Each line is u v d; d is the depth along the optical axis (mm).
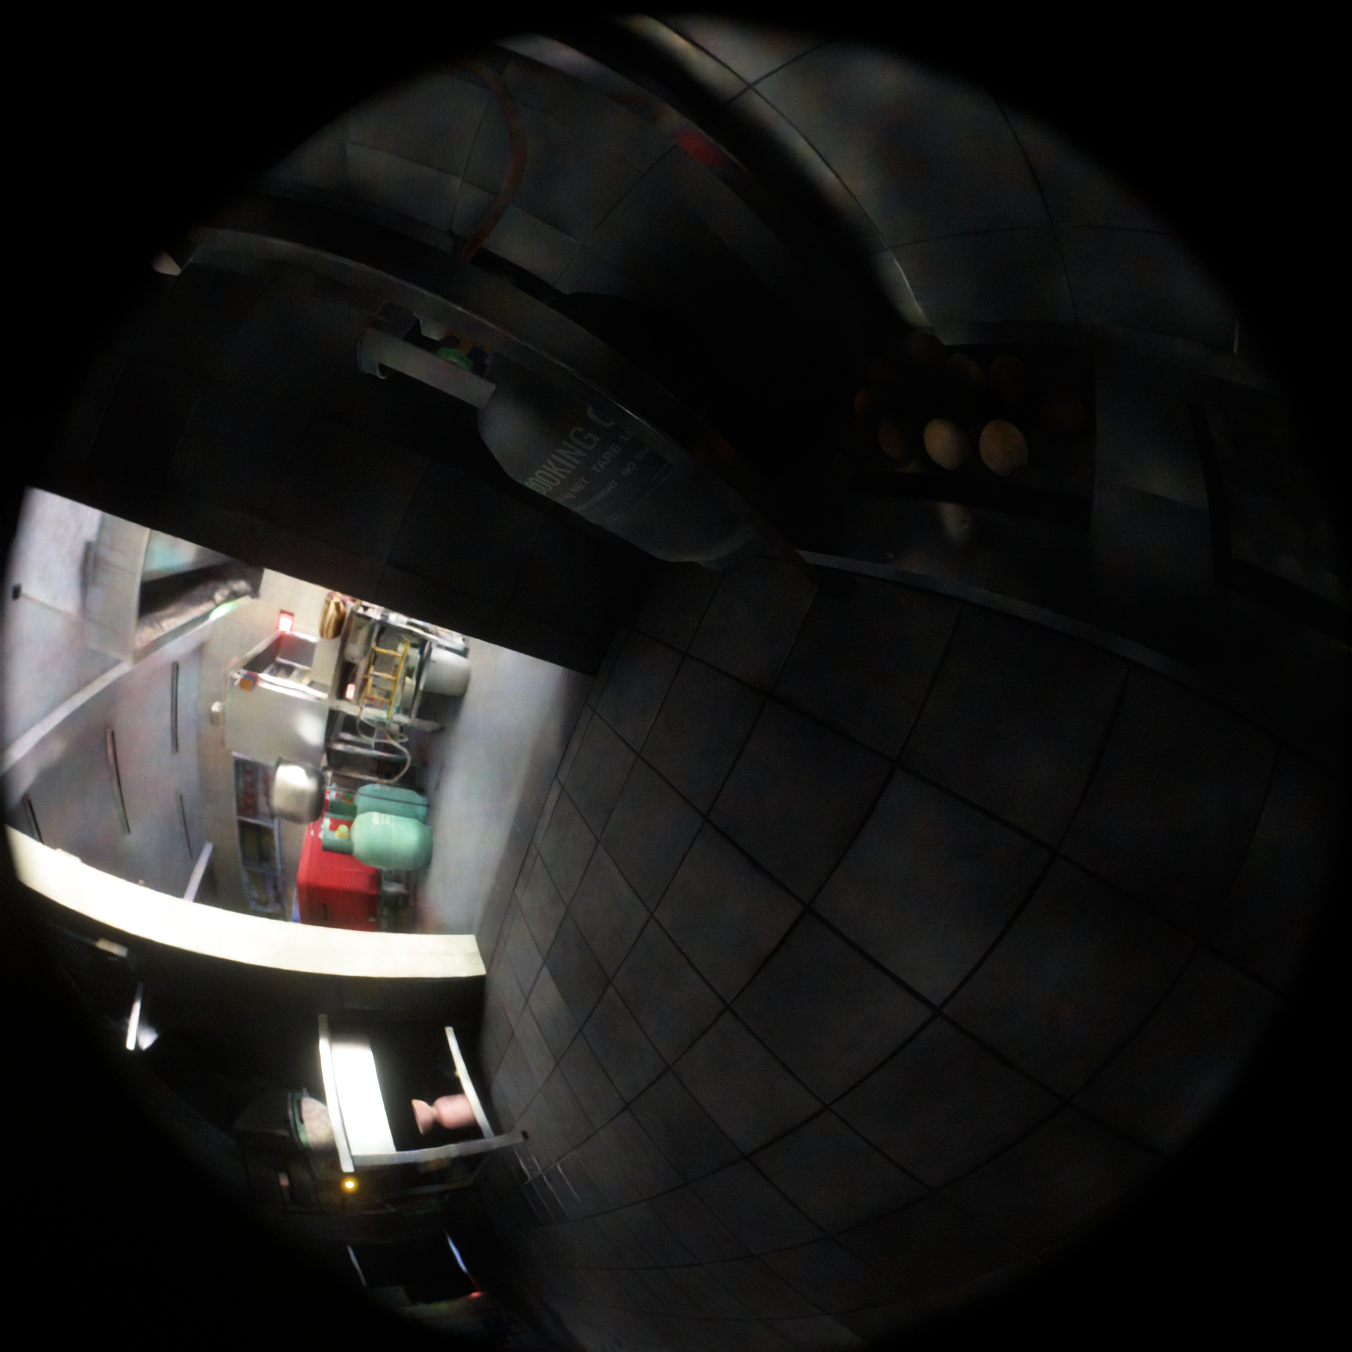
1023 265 140
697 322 494
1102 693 237
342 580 501
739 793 528
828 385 534
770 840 474
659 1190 357
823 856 418
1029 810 272
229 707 1377
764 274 341
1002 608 242
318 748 1845
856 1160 226
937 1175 156
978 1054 214
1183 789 155
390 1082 905
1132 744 205
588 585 789
